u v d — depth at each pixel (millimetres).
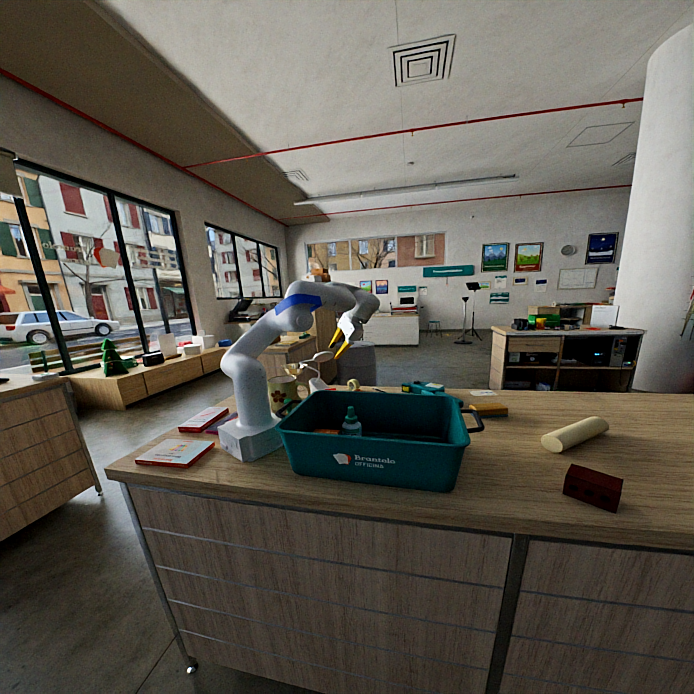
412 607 584
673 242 2744
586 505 481
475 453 660
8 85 2651
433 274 8222
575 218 7207
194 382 4212
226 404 1043
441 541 523
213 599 724
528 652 553
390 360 5165
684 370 2924
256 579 664
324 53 2644
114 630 983
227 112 3451
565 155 4867
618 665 517
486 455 649
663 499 482
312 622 665
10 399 1336
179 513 658
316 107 3433
